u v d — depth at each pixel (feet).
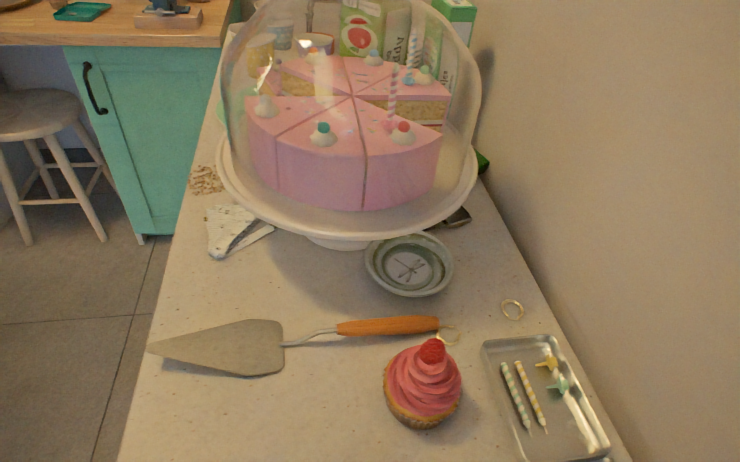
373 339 1.356
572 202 1.442
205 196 1.790
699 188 0.975
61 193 5.551
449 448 1.129
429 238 1.618
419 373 1.068
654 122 1.091
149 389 1.178
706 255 0.964
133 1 3.975
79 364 3.889
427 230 1.742
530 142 1.687
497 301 1.508
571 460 1.084
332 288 1.492
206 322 1.350
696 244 0.988
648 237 1.127
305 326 1.370
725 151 0.910
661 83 1.064
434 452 1.119
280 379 1.233
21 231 4.724
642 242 1.148
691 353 1.013
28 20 3.442
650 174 1.111
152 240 5.082
